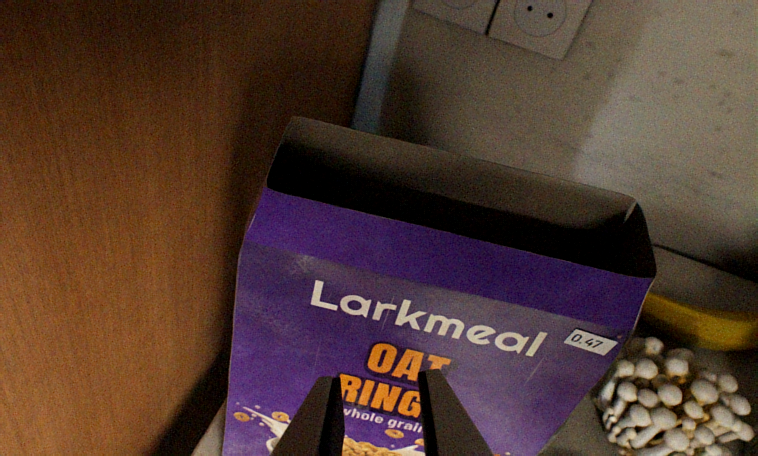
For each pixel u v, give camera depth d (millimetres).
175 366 517
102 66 276
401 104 778
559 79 693
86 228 312
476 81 726
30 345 308
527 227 351
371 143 322
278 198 277
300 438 125
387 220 278
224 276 545
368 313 316
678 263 747
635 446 536
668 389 511
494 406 358
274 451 121
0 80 227
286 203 278
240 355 357
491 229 355
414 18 703
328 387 148
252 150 489
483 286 294
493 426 373
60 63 251
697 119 674
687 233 762
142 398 475
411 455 410
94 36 264
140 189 346
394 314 314
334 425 135
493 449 391
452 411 131
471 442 119
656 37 636
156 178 359
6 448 327
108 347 387
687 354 560
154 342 453
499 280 291
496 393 349
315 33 528
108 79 283
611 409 539
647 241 305
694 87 655
